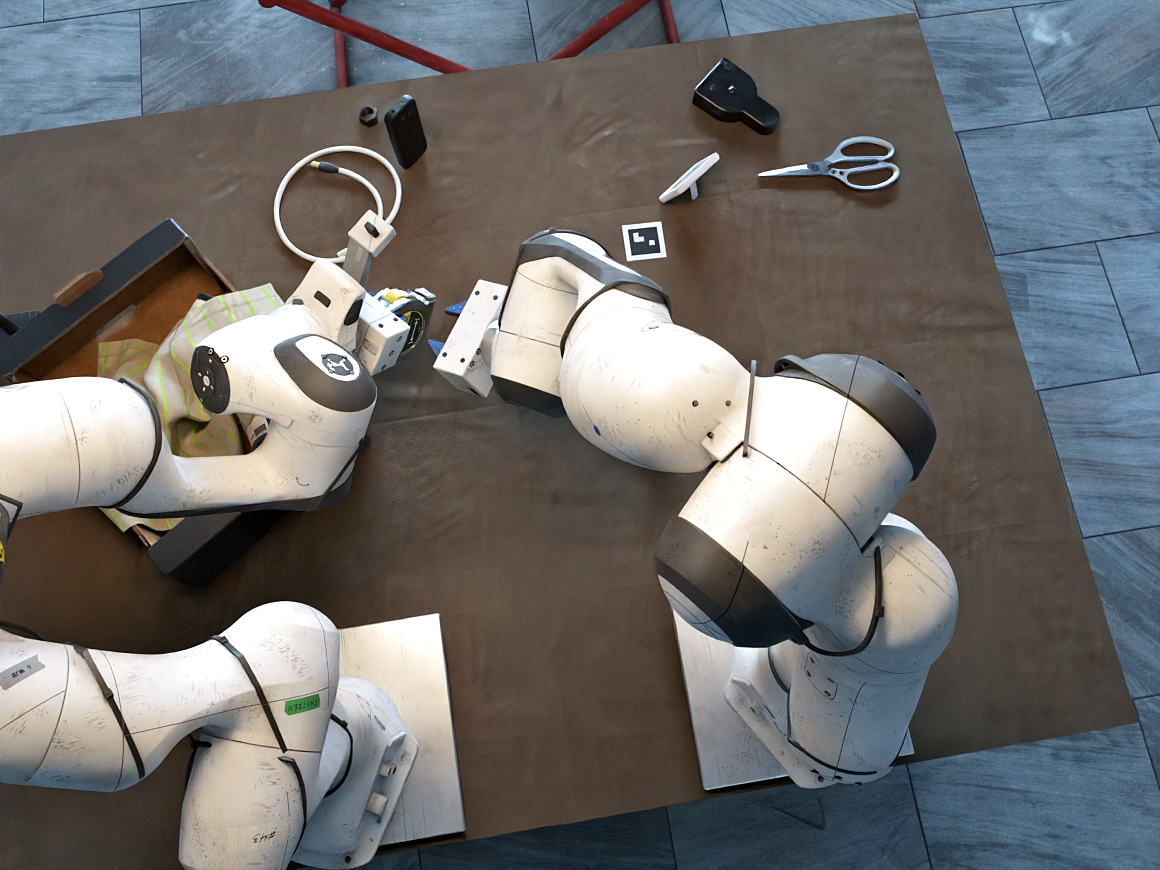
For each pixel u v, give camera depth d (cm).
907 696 80.9
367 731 108.5
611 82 150.9
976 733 122.8
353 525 130.4
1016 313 224.8
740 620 60.4
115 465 79.9
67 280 140.8
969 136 238.7
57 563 128.8
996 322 139.3
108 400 80.2
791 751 119.5
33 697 72.2
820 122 148.9
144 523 124.1
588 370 70.9
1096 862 190.5
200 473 94.1
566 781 121.0
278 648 86.2
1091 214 232.5
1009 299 225.9
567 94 150.3
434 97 150.0
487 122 148.7
